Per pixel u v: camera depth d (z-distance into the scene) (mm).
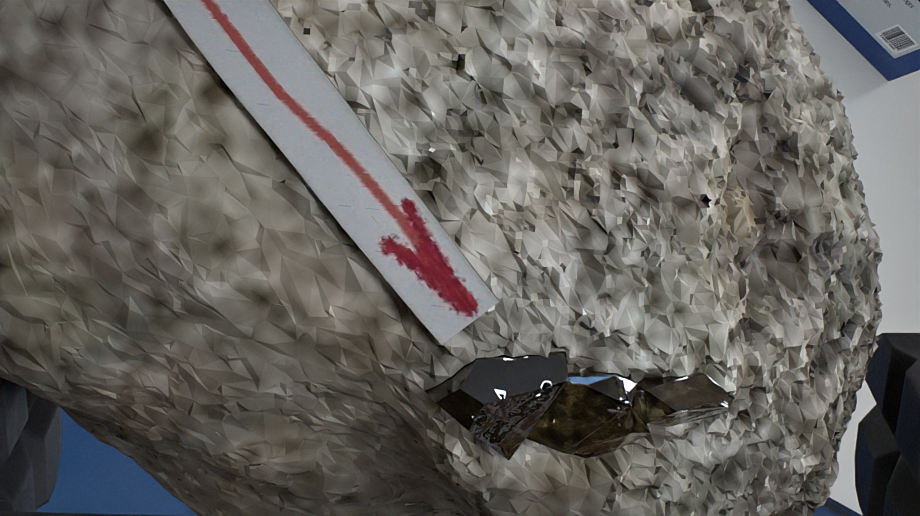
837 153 123
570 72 109
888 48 717
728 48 115
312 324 112
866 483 146
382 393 115
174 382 117
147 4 109
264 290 112
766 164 118
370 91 108
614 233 110
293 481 126
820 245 121
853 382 132
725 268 115
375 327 112
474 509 121
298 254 111
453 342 111
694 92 113
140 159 109
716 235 114
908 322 702
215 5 108
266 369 115
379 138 108
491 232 109
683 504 121
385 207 108
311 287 111
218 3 108
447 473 117
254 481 126
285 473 125
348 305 111
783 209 118
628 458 117
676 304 113
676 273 113
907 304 705
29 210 110
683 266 113
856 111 714
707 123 113
